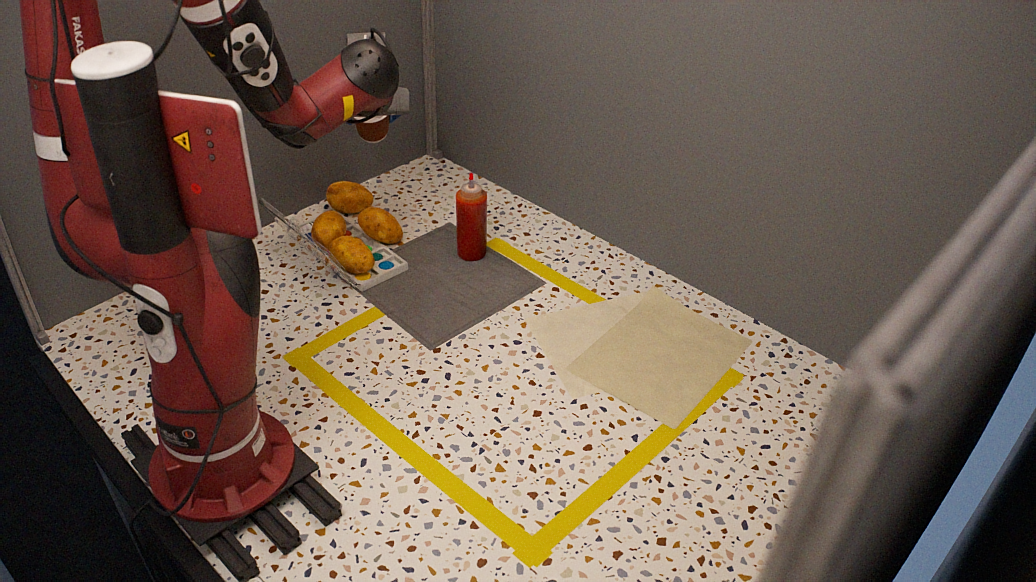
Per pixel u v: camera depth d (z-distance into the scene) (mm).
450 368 1368
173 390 970
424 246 1645
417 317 1469
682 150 1445
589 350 1414
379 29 1674
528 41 1585
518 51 1617
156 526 1091
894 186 1190
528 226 1717
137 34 1292
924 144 1128
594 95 1531
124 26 1269
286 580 1034
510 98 1693
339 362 1369
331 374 1345
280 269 1570
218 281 954
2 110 1176
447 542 1095
